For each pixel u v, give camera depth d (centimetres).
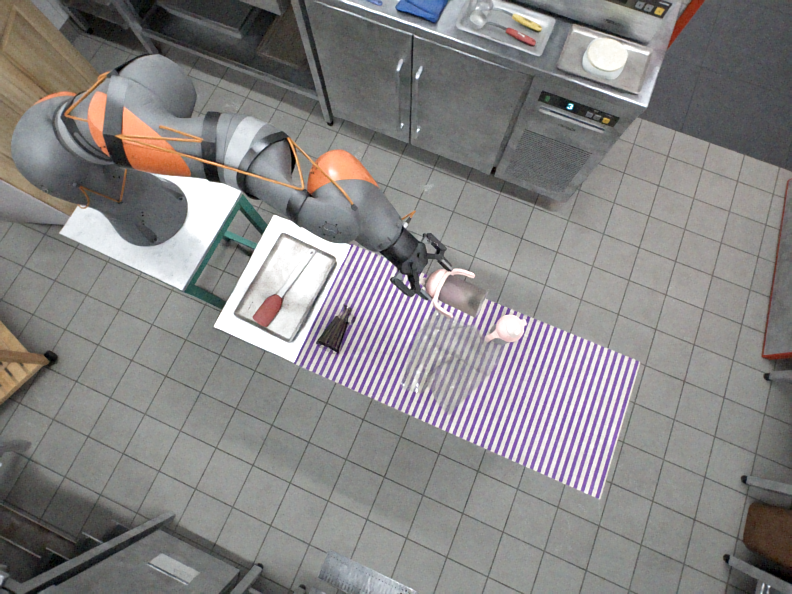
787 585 155.9
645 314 212.8
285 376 205.9
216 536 189.2
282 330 122.1
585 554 187.2
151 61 72.5
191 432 199.8
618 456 196.8
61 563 136.8
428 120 195.0
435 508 191.7
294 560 186.8
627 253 220.5
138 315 213.2
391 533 189.3
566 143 172.3
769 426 199.8
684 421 200.5
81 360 207.9
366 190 75.7
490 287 216.3
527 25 145.5
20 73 173.8
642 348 208.7
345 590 184.3
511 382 118.6
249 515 191.2
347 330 122.2
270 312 122.2
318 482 194.4
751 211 225.9
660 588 183.9
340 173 74.2
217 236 134.5
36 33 180.1
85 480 194.9
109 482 194.6
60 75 193.2
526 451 114.2
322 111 227.3
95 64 249.1
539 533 189.2
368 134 237.5
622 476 194.8
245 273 126.5
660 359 207.4
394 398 117.6
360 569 191.5
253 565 186.4
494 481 194.4
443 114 186.8
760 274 217.6
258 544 188.4
